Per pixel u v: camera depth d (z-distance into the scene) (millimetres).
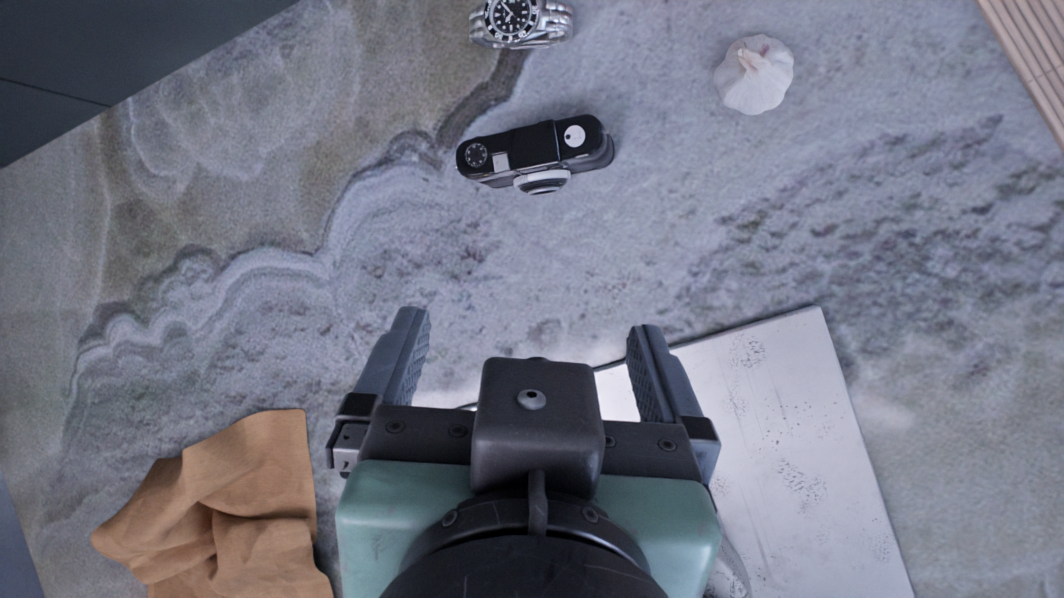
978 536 395
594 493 114
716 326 427
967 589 400
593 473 110
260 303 529
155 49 1047
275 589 536
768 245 413
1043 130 364
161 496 498
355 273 501
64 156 573
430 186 475
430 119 470
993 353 383
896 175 388
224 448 503
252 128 514
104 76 1077
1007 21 361
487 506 104
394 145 480
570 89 438
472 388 482
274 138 509
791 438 407
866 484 397
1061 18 353
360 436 139
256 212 521
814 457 404
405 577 96
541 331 462
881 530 397
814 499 407
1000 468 388
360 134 487
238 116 517
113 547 506
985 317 382
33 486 627
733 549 418
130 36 992
